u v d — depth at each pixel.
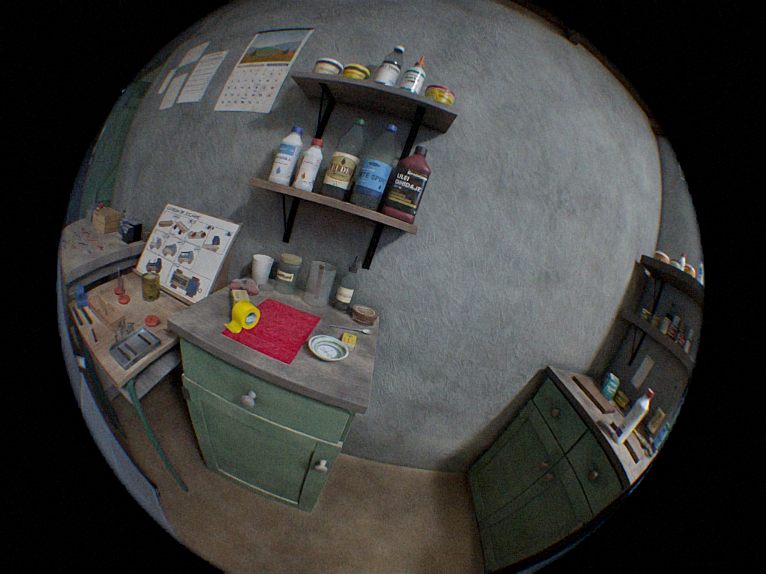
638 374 0.683
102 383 0.492
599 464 0.397
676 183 0.398
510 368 0.930
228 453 0.594
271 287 0.790
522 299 0.840
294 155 0.640
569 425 0.637
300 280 0.857
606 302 0.823
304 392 0.444
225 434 0.557
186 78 0.583
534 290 0.828
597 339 0.880
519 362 0.921
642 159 0.581
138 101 0.828
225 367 0.463
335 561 0.511
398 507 0.877
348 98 0.619
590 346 0.891
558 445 0.637
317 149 0.621
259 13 0.474
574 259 0.781
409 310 0.871
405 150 0.687
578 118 0.602
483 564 0.505
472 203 0.754
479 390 0.967
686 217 0.367
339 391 0.460
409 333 0.897
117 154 0.992
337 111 0.680
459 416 1.016
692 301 0.345
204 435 0.567
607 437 0.431
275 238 0.816
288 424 0.501
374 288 0.853
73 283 0.289
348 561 0.526
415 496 0.961
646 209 0.664
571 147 0.651
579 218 0.733
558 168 0.686
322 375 0.488
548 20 0.358
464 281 0.832
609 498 0.230
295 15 0.512
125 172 0.719
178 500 0.445
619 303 0.820
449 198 0.754
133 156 0.694
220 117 0.675
